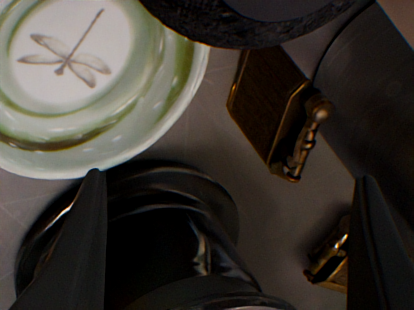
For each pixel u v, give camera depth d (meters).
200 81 0.441
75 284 0.179
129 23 0.429
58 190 0.487
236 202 0.529
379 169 0.452
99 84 0.444
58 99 0.443
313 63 0.486
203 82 0.473
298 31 0.323
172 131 0.486
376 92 0.453
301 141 0.443
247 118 0.471
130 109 0.453
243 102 0.472
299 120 0.449
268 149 0.458
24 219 0.493
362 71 0.461
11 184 0.476
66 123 0.450
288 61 0.446
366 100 0.457
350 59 0.468
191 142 0.494
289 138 0.455
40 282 0.179
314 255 0.568
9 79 0.428
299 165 0.451
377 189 0.193
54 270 0.181
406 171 0.436
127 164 0.490
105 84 0.445
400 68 0.448
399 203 0.443
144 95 0.450
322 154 0.526
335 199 0.551
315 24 0.324
